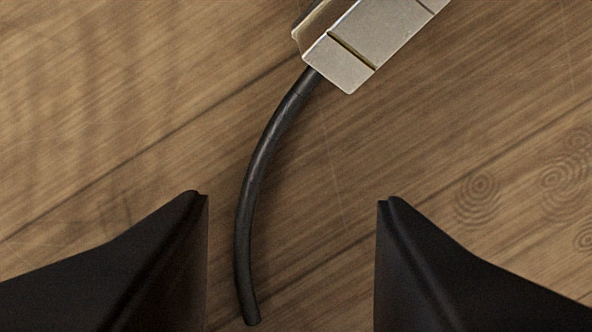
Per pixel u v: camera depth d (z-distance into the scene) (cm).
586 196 27.0
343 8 22.8
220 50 23.8
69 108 23.8
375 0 22.6
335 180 25.7
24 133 23.9
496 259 27.4
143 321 10.6
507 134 25.9
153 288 11.0
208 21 23.5
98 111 23.9
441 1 22.8
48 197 24.6
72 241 25.2
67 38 23.1
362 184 25.8
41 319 9.7
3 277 25.3
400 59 24.6
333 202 25.9
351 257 26.6
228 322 26.8
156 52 23.6
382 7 22.7
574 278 28.0
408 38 23.1
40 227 24.9
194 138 24.6
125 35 23.3
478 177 26.3
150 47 23.5
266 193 25.5
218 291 26.4
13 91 23.4
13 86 23.4
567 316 10.2
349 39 22.9
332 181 25.7
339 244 26.4
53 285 10.6
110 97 23.9
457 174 26.2
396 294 12.6
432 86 25.1
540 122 25.9
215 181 25.2
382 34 23.0
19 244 25.0
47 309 10.0
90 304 10.1
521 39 24.9
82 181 24.6
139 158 24.6
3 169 24.1
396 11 22.7
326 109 24.9
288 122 24.1
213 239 25.8
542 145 26.2
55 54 23.2
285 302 26.9
